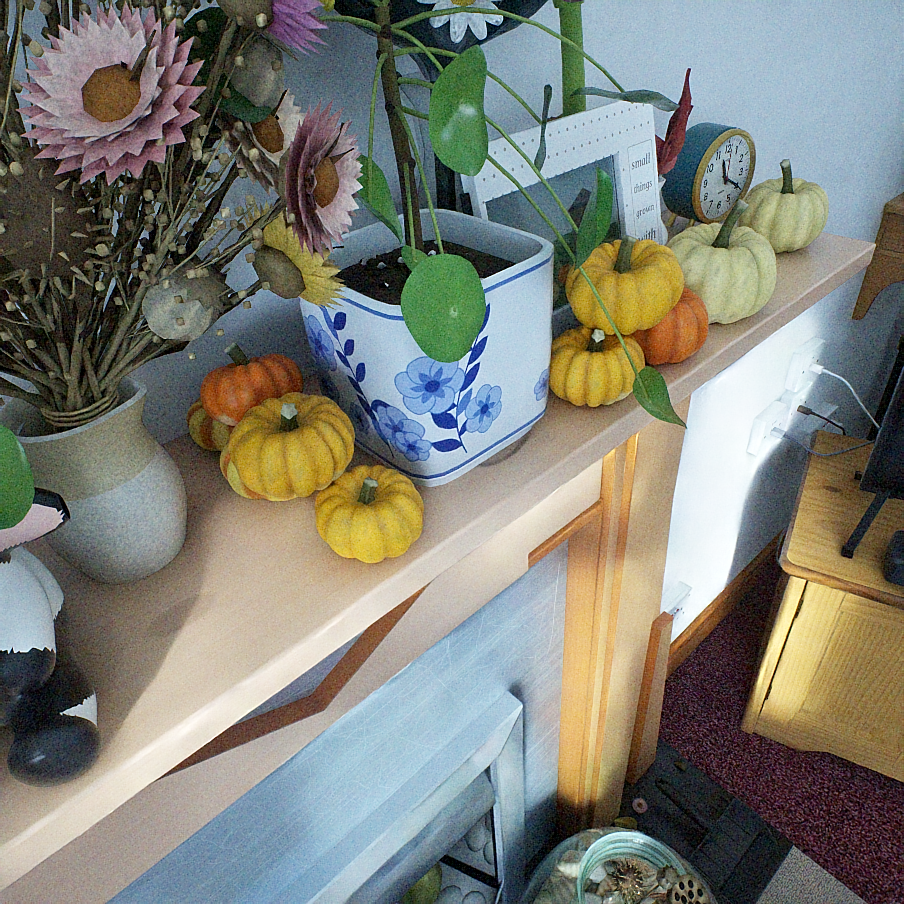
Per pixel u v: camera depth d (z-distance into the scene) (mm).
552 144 500
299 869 743
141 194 296
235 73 276
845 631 1239
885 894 1257
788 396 1395
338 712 562
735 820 1328
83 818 302
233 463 385
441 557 406
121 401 378
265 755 520
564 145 508
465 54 321
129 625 369
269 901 729
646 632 1000
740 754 1483
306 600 375
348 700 564
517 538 642
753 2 777
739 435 1332
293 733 532
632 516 792
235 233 477
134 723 322
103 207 245
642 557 866
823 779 1429
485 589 641
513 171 482
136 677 342
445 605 605
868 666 1252
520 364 430
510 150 476
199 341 492
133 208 290
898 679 1234
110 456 351
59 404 338
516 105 602
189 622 368
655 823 1337
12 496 246
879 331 1705
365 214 543
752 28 797
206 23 253
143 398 358
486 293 382
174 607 377
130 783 312
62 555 374
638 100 415
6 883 288
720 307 565
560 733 1119
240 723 514
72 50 211
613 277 469
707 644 1711
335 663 565
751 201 692
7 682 277
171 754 322
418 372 380
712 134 702
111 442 349
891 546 1138
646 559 879
